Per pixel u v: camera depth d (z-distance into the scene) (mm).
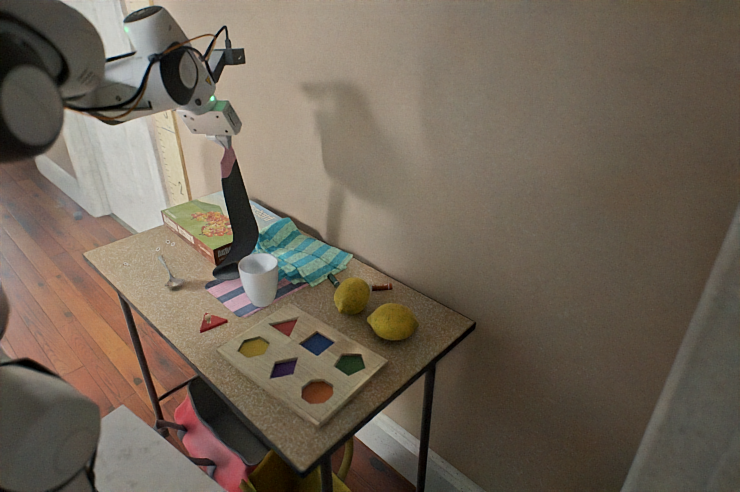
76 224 2915
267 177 1462
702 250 705
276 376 891
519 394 1061
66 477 486
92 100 752
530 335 981
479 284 1027
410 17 908
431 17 877
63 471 476
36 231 2838
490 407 1141
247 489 996
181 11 1463
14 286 2360
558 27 732
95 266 1220
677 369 483
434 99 937
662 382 821
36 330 2082
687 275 732
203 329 1001
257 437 1614
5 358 541
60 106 462
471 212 973
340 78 1095
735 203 656
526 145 838
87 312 2189
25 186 3401
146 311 1062
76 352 1966
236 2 1260
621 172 745
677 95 658
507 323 1012
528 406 1055
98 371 1876
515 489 1184
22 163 3784
